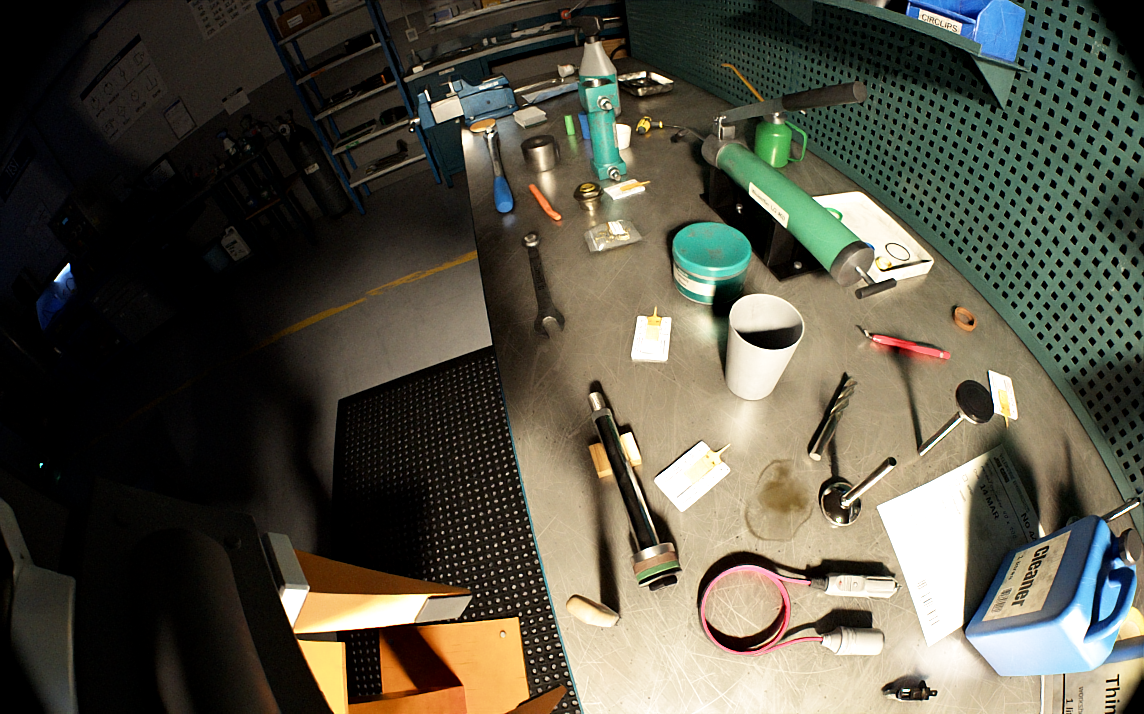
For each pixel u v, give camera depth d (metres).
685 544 0.341
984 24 0.188
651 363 0.460
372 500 1.387
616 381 0.453
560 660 1.003
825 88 0.311
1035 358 0.359
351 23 1.948
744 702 0.252
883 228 0.537
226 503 1.473
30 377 1.976
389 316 1.994
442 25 2.083
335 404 1.706
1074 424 0.292
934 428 0.349
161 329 2.627
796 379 0.417
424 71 2.021
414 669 1.007
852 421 0.376
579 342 0.494
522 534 1.245
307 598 0.118
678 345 0.469
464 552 1.233
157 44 1.302
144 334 2.527
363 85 2.135
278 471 1.537
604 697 0.274
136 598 0.052
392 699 0.655
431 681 0.983
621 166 0.704
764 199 0.481
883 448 0.352
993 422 0.332
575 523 0.369
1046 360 0.339
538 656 1.017
